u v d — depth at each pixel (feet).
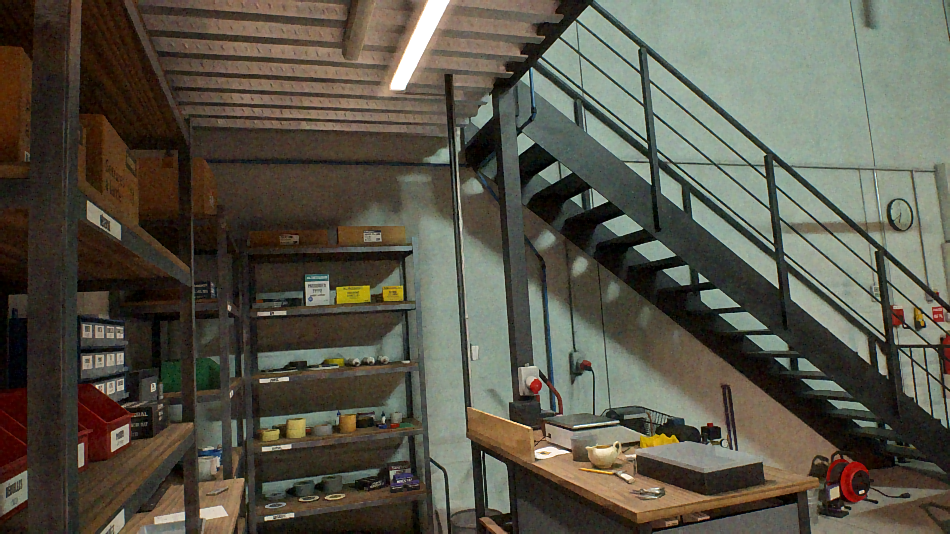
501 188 11.233
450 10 8.561
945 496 14.164
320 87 11.132
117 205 3.578
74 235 2.061
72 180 2.054
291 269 13.166
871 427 16.980
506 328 14.474
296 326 13.056
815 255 17.596
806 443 16.710
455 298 14.188
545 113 12.103
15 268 3.976
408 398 13.567
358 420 12.436
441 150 14.520
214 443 12.300
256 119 12.261
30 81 2.354
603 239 15.333
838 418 16.921
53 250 1.968
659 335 15.700
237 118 12.130
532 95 11.422
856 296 17.893
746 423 16.187
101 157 3.292
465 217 14.499
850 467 14.174
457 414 13.875
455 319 14.128
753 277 13.156
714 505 5.652
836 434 16.834
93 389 3.808
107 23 3.256
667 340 15.754
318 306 11.819
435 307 14.020
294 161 13.326
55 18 2.049
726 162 16.911
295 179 13.418
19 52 2.254
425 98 11.768
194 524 4.874
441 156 14.502
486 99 12.127
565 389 14.739
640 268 15.437
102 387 5.603
